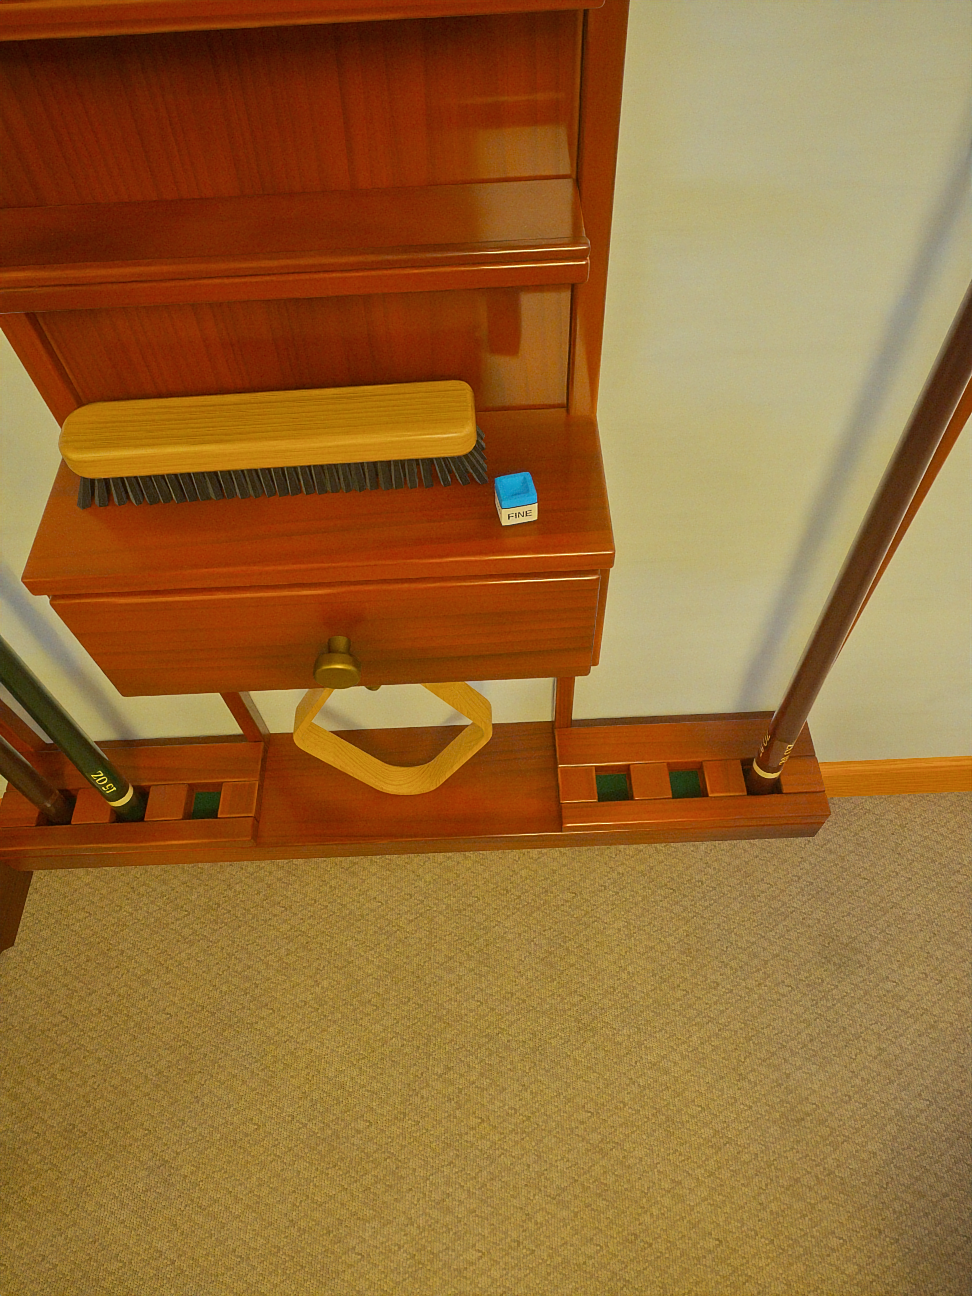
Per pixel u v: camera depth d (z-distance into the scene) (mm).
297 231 450
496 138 453
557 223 446
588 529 541
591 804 928
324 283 433
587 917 1116
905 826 1167
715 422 637
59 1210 961
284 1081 1024
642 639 875
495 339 556
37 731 996
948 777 1150
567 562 537
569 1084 1011
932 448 546
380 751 997
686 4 415
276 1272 923
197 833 926
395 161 461
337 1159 978
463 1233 936
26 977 1101
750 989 1061
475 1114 998
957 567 792
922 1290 894
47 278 426
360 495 564
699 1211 939
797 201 498
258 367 569
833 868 1139
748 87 447
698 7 416
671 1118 988
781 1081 1005
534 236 440
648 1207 942
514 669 635
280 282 432
